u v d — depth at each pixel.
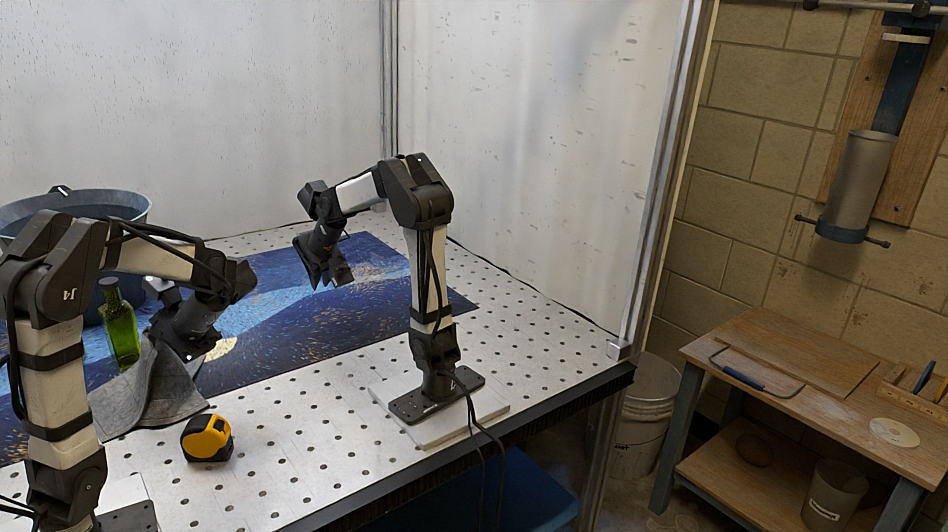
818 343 1.709
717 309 2.068
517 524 1.555
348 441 1.035
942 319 1.552
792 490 1.742
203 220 1.752
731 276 1.997
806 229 1.770
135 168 1.579
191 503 0.893
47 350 0.675
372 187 1.058
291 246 1.764
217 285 0.915
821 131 1.675
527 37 1.419
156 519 0.845
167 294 0.985
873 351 1.704
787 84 1.712
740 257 1.955
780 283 1.871
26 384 0.694
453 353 1.127
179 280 0.858
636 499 1.958
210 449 0.957
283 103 1.766
